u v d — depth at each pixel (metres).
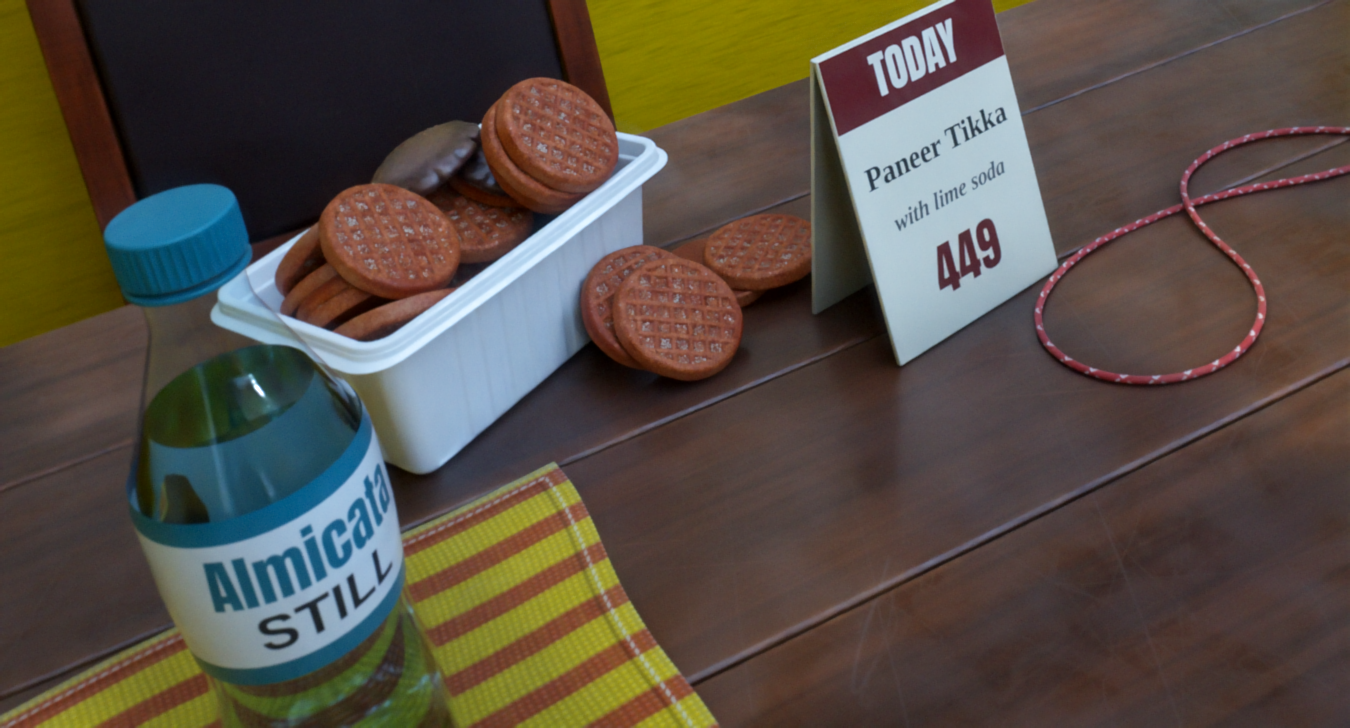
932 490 0.560
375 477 0.411
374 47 1.215
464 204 0.673
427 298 0.592
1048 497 0.547
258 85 1.187
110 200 1.160
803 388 0.630
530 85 0.666
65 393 0.710
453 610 0.536
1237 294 0.648
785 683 0.484
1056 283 0.676
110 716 0.512
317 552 0.391
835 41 1.557
